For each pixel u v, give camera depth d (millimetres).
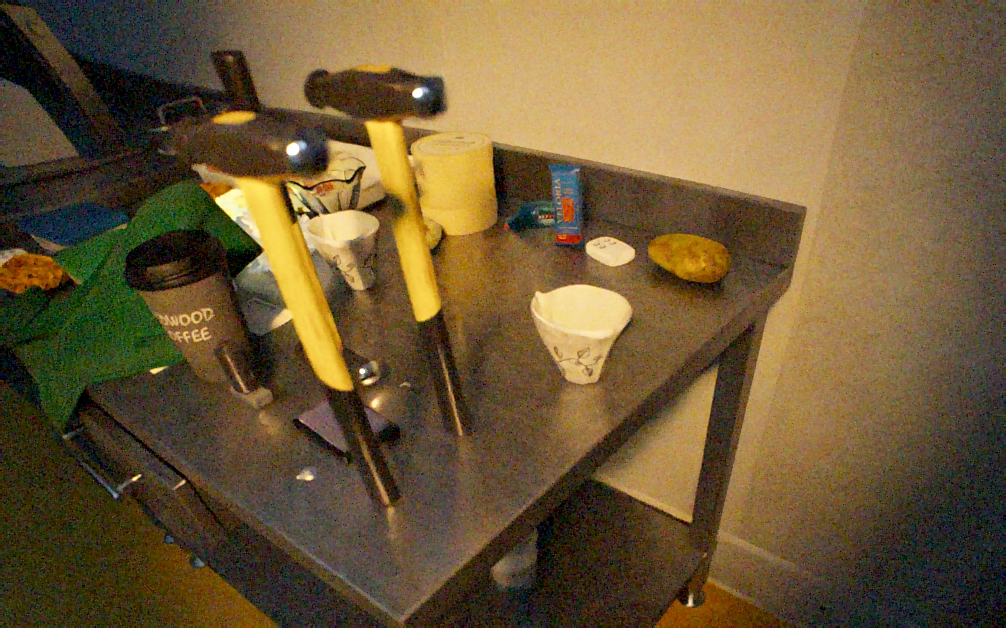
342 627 1165
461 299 781
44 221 934
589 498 1356
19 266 862
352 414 464
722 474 1062
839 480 1055
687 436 1211
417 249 459
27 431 1973
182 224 702
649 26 757
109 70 1495
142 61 1511
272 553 1297
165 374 705
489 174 871
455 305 772
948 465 908
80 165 1197
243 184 338
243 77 453
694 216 824
